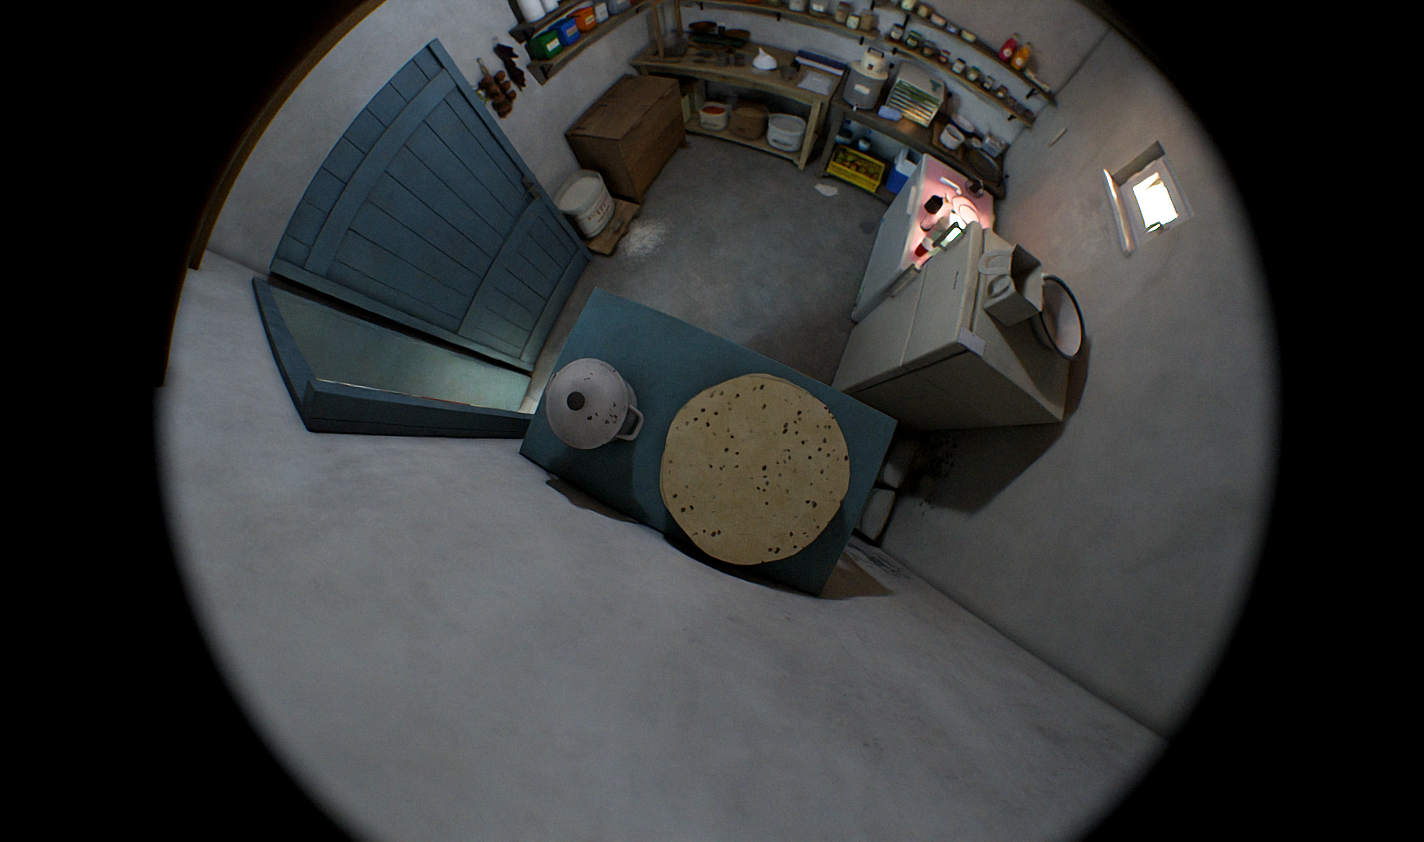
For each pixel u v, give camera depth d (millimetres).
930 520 1494
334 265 616
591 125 1717
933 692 341
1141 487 417
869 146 2336
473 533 332
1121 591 359
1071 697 274
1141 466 436
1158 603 219
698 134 2517
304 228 419
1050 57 561
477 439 636
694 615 415
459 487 409
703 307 2355
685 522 617
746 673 318
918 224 1500
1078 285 847
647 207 2447
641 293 2377
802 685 320
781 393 636
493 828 50
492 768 91
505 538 367
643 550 561
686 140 2512
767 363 713
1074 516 654
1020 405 909
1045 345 810
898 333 1342
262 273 382
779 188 2438
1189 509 222
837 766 184
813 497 619
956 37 835
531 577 323
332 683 60
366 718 61
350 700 62
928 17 836
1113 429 586
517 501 486
